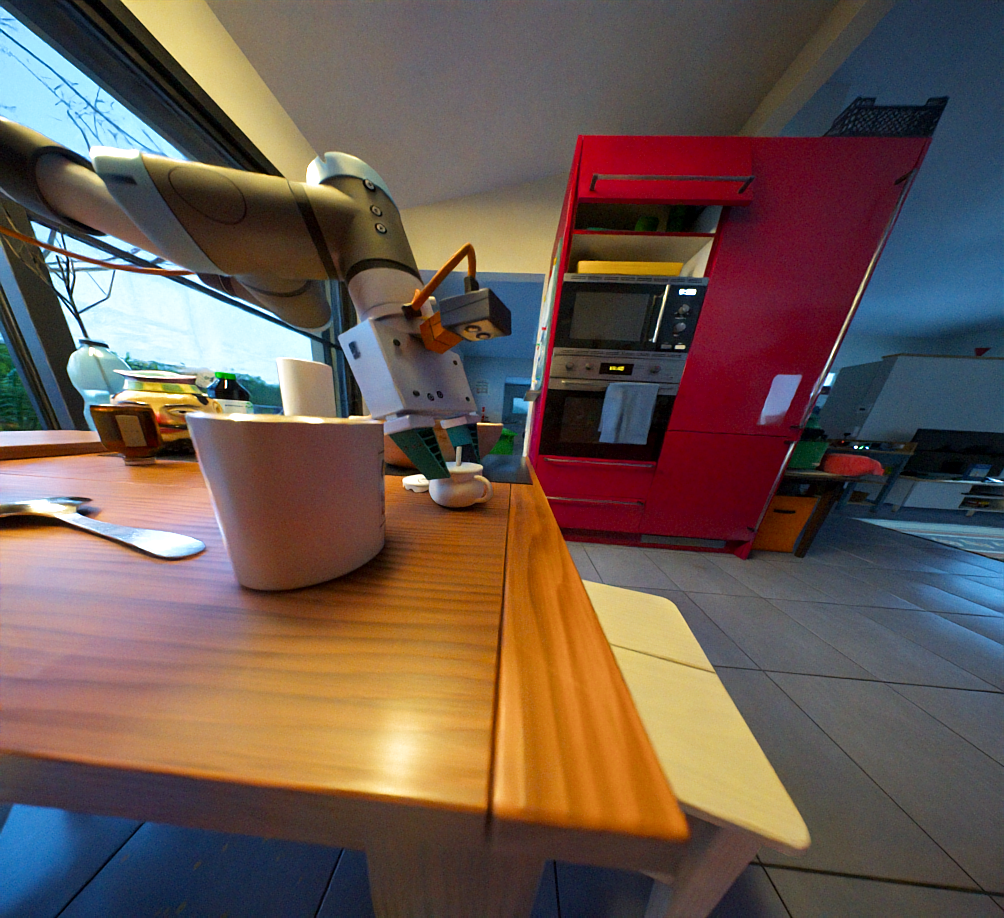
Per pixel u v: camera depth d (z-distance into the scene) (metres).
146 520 0.171
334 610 0.102
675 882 0.268
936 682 0.680
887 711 0.599
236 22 0.776
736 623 0.854
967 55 1.124
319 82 0.926
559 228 1.176
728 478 1.178
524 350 4.005
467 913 0.093
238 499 0.094
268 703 0.068
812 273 0.940
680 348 1.033
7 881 0.328
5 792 0.103
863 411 2.505
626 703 0.074
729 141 0.844
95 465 0.308
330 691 0.072
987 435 2.280
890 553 1.477
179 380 0.386
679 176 0.781
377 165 1.230
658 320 0.976
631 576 1.095
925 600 1.042
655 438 1.146
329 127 1.060
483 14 0.823
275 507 0.097
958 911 0.345
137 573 0.118
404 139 1.138
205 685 0.072
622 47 0.941
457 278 1.638
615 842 0.051
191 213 0.139
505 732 0.065
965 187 1.691
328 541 0.111
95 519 0.169
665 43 0.946
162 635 0.087
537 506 0.248
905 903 0.349
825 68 0.972
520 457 0.593
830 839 0.401
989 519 2.331
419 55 0.893
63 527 0.156
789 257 0.931
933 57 1.136
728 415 1.099
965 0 0.987
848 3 0.870
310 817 0.056
